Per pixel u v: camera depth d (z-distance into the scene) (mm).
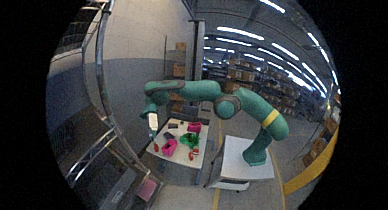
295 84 1400
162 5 539
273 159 765
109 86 435
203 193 549
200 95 381
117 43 367
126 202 122
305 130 1055
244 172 349
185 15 1215
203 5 2000
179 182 665
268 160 376
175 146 473
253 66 1807
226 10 2034
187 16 1319
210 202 440
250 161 391
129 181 234
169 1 581
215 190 573
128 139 688
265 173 291
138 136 851
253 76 1929
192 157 400
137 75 720
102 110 395
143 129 943
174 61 1446
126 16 279
